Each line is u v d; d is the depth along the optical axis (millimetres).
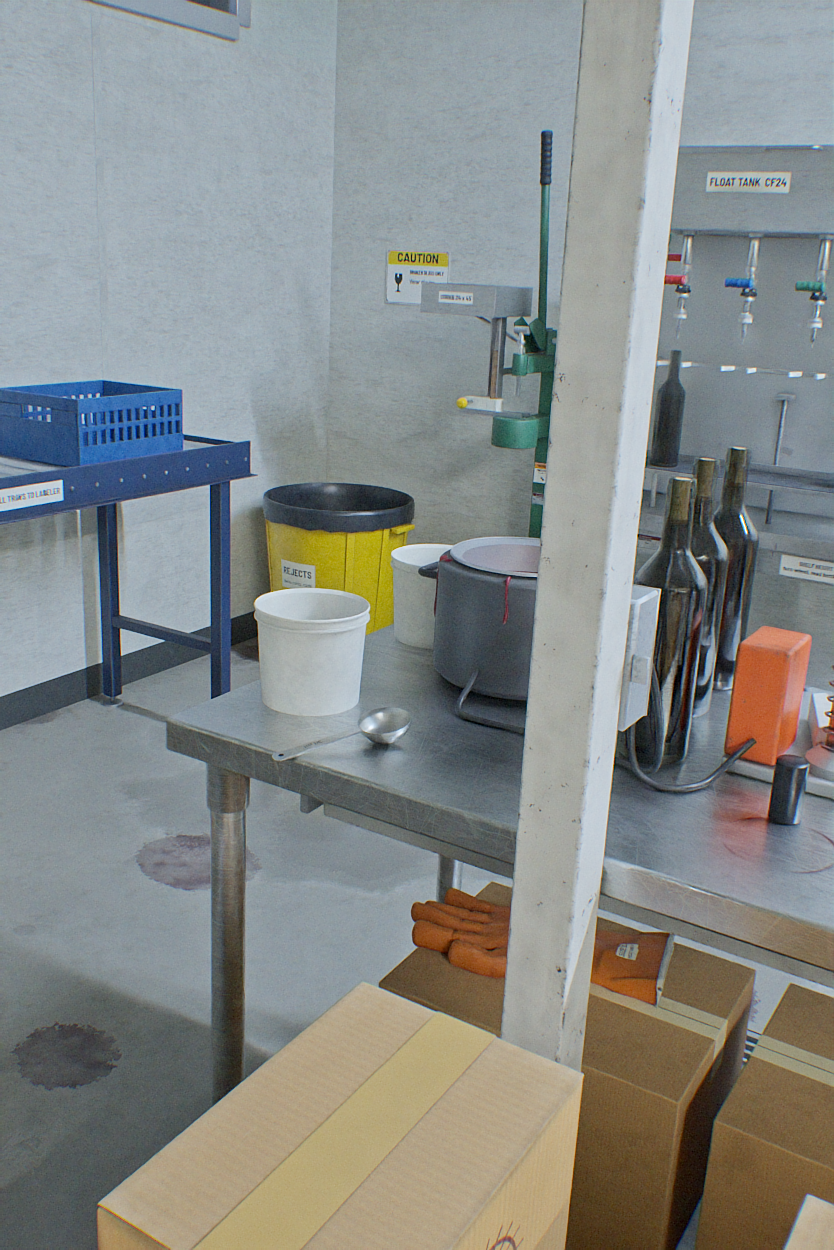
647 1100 1251
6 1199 1652
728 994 1422
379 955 2277
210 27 3363
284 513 3607
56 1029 2016
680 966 1475
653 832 1081
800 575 2860
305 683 1302
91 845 2642
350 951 2286
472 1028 831
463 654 1379
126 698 3518
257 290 3791
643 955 1448
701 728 1336
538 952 1013
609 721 967
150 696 3543
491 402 3345
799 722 1325
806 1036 1350
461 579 1361
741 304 3084
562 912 990
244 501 3944
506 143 3649
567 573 914
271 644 1303
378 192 3928
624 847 1050
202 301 3586
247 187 3656
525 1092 770
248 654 3960
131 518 3510
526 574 1335
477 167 3718
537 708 957
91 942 2273
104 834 2695
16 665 3244
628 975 1409
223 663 3176
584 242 846
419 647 1570
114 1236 659
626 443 878
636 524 930
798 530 3083
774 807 1111
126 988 2137
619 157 819
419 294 3930
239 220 3655
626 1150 1280
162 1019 2056
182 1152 704
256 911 2409
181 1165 694
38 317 3077
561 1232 820
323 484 3998
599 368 862
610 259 839
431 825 1127
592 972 1421
